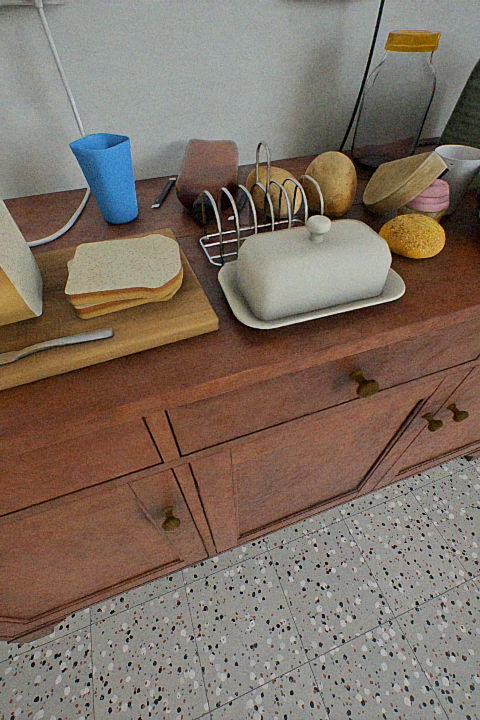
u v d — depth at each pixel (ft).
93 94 1.627
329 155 1.391
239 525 2.452
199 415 1.136
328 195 1.450
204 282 1.239
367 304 1.060
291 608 2.813
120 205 1.475
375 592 2.878
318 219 1.000
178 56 1.633
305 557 3.063
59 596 2.192
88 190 1.696
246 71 1.768
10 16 1.369
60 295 1.115
